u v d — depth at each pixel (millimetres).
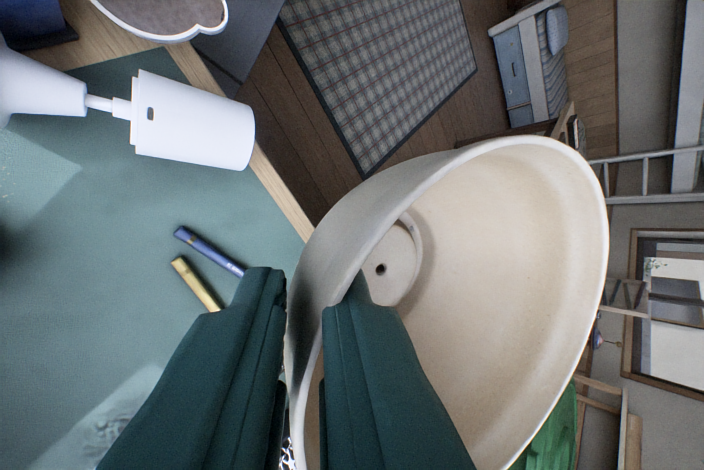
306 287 80
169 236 243
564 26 2378
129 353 226
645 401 1527
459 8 2099
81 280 206
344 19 1308
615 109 3027
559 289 150
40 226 191
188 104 199
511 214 153
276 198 314
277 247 316
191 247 256
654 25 2503
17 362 185
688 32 1846
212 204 267
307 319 68
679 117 2123
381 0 1486
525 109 2713
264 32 451
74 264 203
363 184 100
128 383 226
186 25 209
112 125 216
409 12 1662
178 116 195
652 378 1615
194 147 211
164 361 243
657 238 2345
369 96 1438
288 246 326
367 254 61
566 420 1076
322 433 55
